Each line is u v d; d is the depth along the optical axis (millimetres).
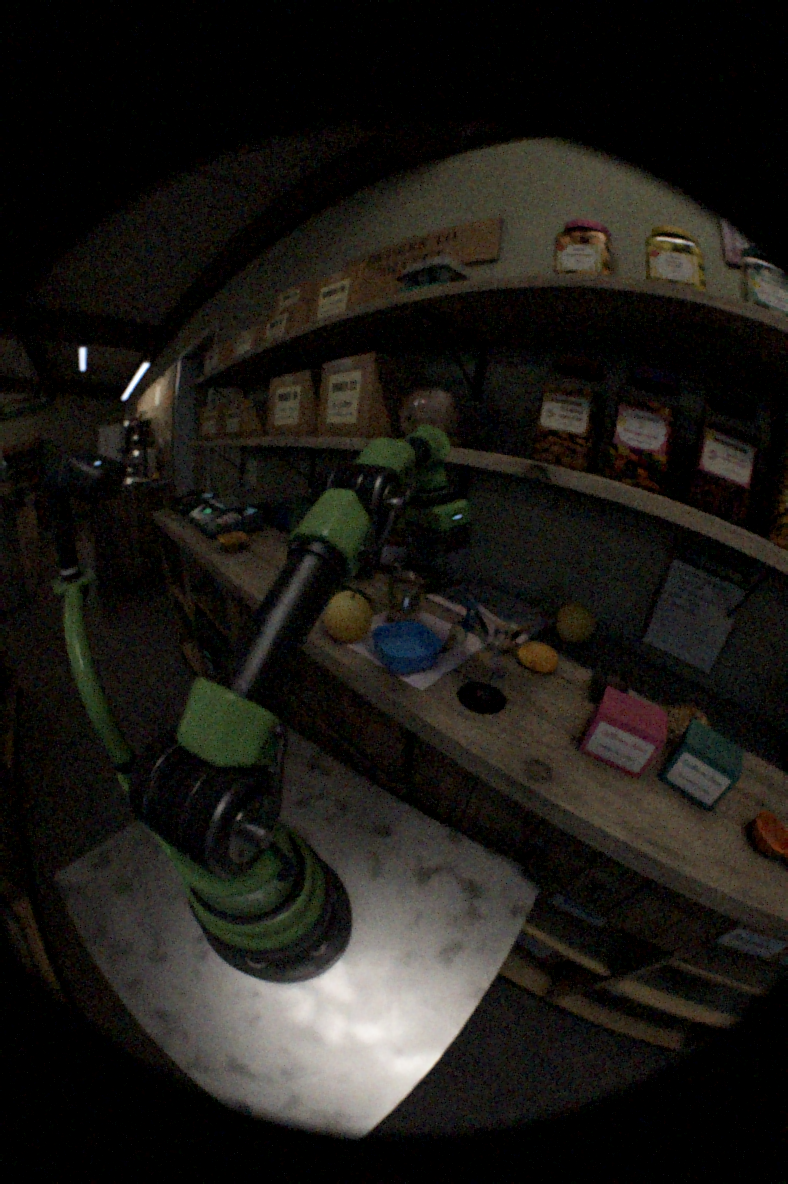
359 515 258
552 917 570
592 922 525
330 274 875
